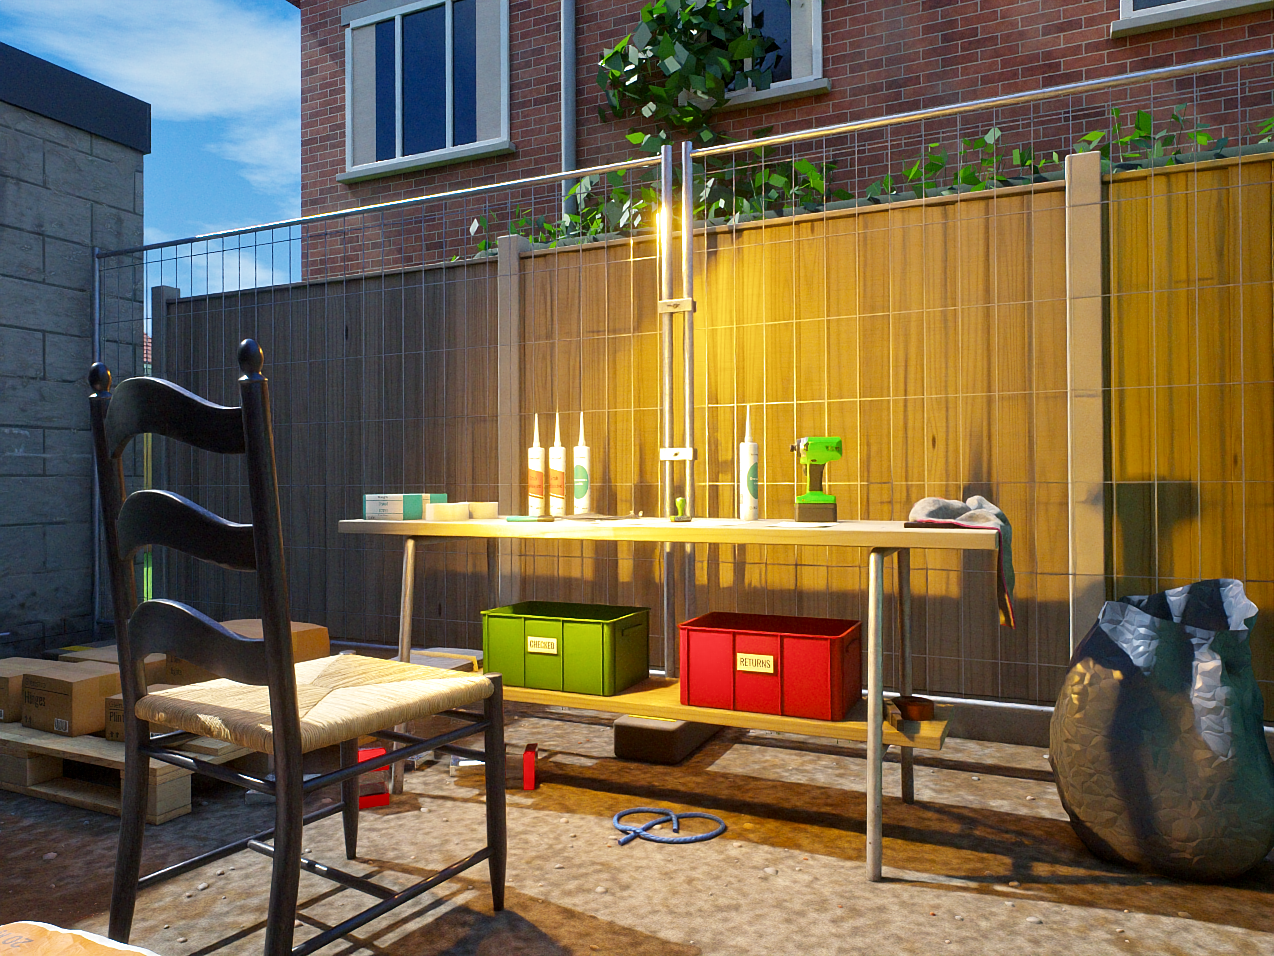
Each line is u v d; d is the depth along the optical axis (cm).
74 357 424.9
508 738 295.7
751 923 171.5
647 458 339.8
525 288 363.1
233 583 432.7
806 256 314.2
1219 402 262.3
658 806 233.2
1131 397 271.8
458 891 185.6
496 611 254.2
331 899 182.4
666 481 298.3
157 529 141.8
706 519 251.6
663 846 207.8
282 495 419.5
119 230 446.1
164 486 451.1
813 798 238.4
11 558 398.3
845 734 203.0
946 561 294.2
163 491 141.0
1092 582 273.8
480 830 217.9
